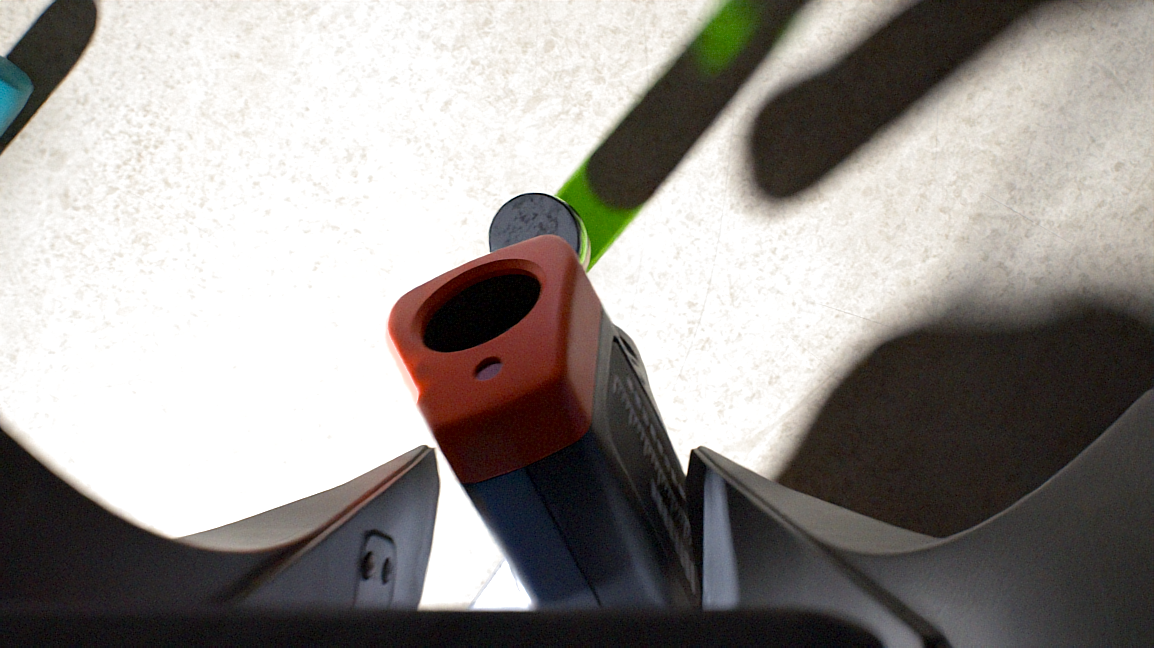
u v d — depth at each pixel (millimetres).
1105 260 350
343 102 359
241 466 367
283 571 74
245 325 364
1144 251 349
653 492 136
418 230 360
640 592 127
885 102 351
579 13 354
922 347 354
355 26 358
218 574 63
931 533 357
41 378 368
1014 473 355
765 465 358
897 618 63
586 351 121
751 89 353
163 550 55
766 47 352
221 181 362
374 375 363
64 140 364
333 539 88
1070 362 352
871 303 354
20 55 363
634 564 124
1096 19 347
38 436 369
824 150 353
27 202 366
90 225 365
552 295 122
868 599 68
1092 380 352
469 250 359
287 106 360
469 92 357
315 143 360
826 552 80
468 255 360
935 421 355
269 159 361
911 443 356
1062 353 352
